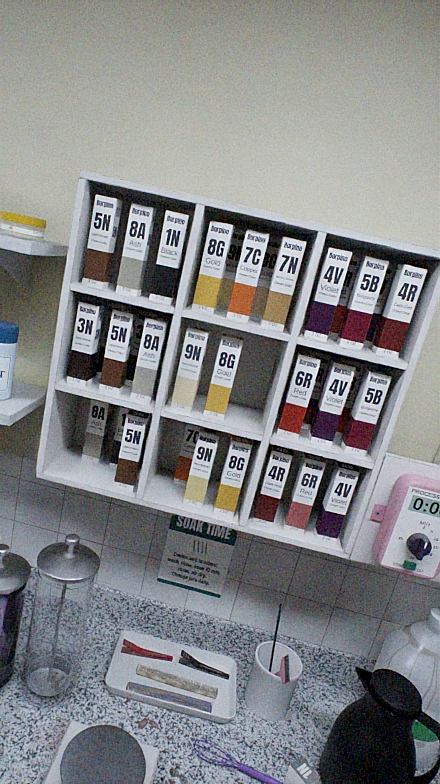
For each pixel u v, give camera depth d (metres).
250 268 0.832
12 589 0.883
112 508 1.128
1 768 0.828
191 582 1.149
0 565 0.908
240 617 1.159
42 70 0.929
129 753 0.852
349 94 0.881
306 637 1.152
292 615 1.142
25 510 1.156
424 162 0.894
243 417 0.949
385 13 0.847
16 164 0.976
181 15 0.881
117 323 0.881
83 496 1.129
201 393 1.037
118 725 0.944
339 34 0.861
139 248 0.845
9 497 1.152
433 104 0.871
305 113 0.896
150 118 0.928
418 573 0.861
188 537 1.121
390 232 0.929
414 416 1.007
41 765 0.846
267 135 0.912
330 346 0.824
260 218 0.796
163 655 1.113
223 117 0.913
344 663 1.145
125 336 0.885
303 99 0.891
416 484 0.824
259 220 0.834
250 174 0.932
